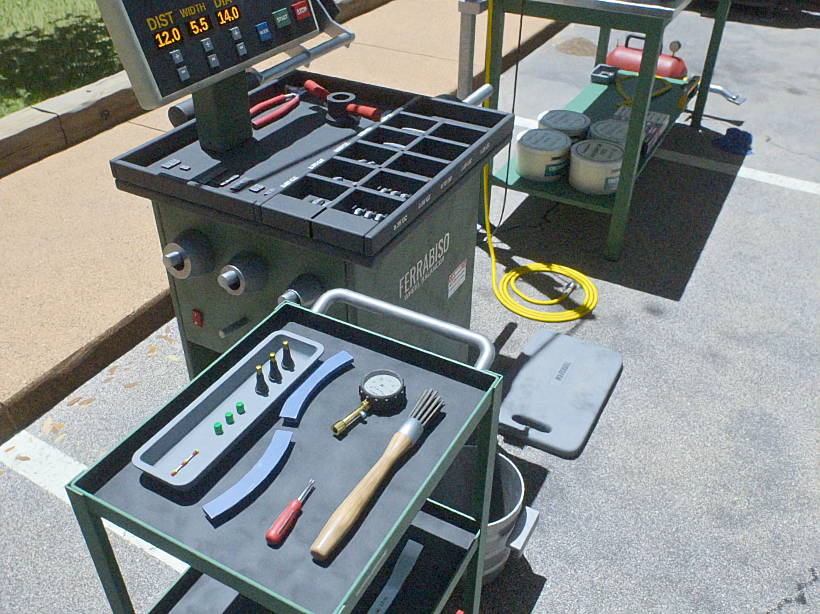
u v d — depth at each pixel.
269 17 1.460
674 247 2.815
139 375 2.213
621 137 2.814
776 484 1.900
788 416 2.097
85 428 2.038
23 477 1.899
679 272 2.678
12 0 5.028
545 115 2.980
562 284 2.612
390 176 1.362
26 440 2.001
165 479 0.886
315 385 1.043
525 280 2.630
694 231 2.911
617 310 2.492
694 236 2.880
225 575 0.795
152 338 2.353
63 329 2.225
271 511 0.887
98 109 3.359
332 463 0.947
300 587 0.806
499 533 1.542
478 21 4.831
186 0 1.294
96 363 2.216
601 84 3.632
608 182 2.683
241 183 1.385
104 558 0.935
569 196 2.705
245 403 1.028
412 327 1.584
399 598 1.143
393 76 3.994
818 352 2.324
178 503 0.895
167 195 1.360
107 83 3.490
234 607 1.129
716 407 2.123
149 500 0.898
